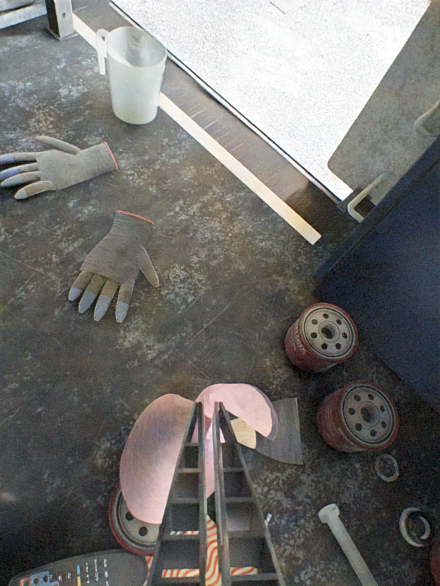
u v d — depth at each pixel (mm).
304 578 568
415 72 850
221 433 226
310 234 828
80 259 699
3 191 722
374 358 740
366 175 1065
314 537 593
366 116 977
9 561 507
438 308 577
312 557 581
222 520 154
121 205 763
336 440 616
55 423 583
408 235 538
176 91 1137
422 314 605
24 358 611
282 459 616
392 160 997
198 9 1990
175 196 798
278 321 730
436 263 534
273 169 1090
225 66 1851
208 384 654
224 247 772
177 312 696
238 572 553
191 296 714
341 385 703
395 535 618
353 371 720
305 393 683
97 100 860
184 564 155
